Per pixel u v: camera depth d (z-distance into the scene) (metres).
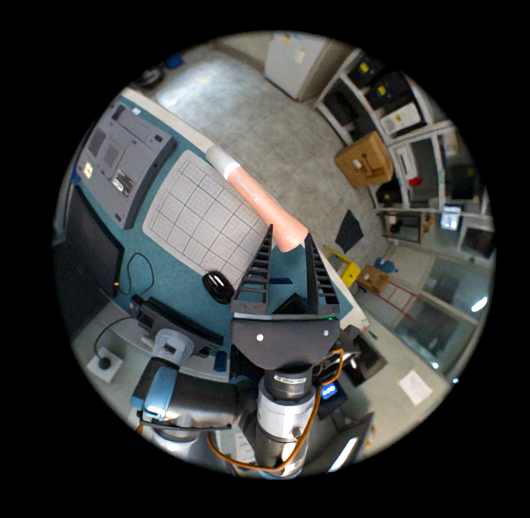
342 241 1.333
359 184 1.000
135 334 0.183
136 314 0.182
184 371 0.233
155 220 0.161
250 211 0.208
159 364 0.122
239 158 0.783
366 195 1.208
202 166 0.156
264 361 0.071
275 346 0.079
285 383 0.059
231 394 0.081
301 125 0.754
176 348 0.179
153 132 0.080
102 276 0.122
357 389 0.403
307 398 0.052
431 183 0.493
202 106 0.473
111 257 0.126
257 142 0.759
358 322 0.570
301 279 0.299
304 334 0.088
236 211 0.202
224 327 0.298
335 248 1.354
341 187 1.090
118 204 0.102
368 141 0.511
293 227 0.153
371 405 0.248
